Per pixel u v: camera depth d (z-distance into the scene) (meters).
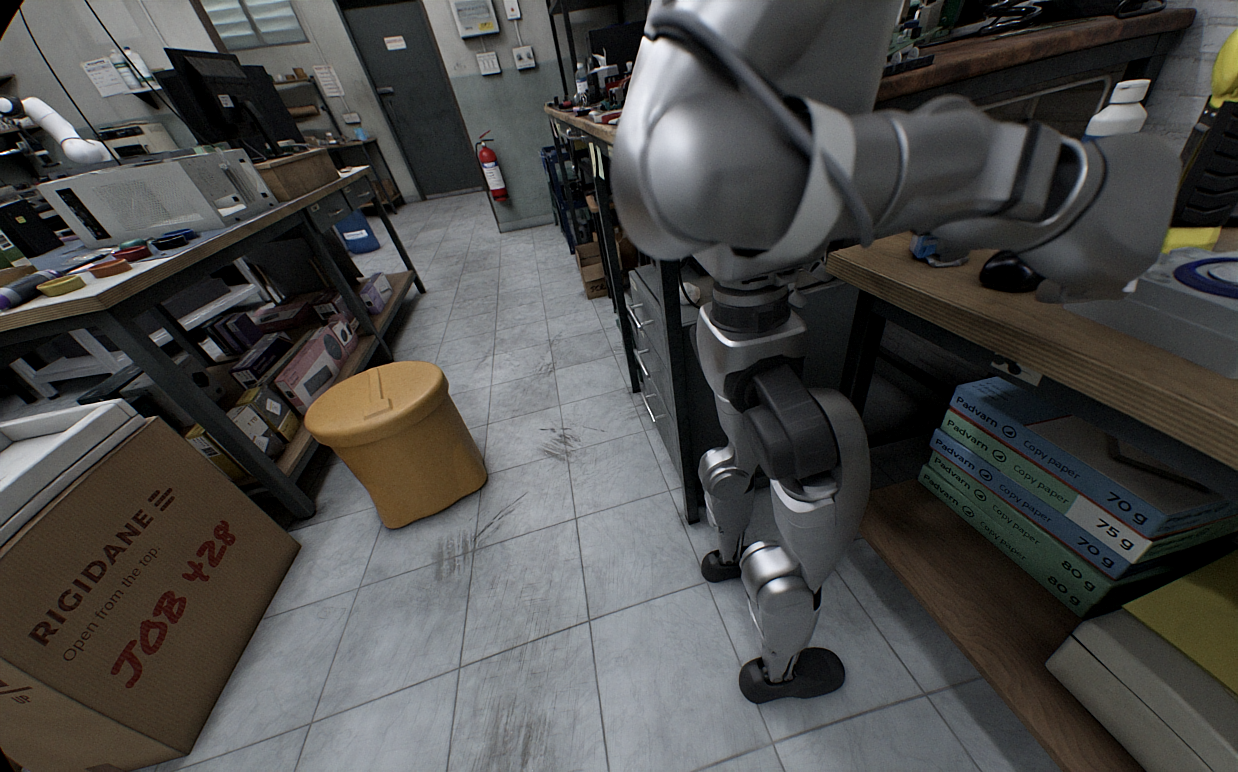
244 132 1.865
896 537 0.866
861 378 0.720
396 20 5.412
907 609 0.949
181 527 1.034
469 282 3.189
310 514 1.430
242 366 1.604
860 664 0.881
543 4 3.499
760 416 0.466
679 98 0.194
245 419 1.358
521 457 1.515
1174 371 0.351
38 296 1.023
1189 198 0.435
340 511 1.445
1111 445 0.666
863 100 0.327
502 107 3.766
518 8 3.465
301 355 1.696
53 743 0.844
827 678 0.848
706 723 0.839
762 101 0.190
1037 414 0.732
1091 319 0.417
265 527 1.243
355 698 0.979
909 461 1.257
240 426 1.337
